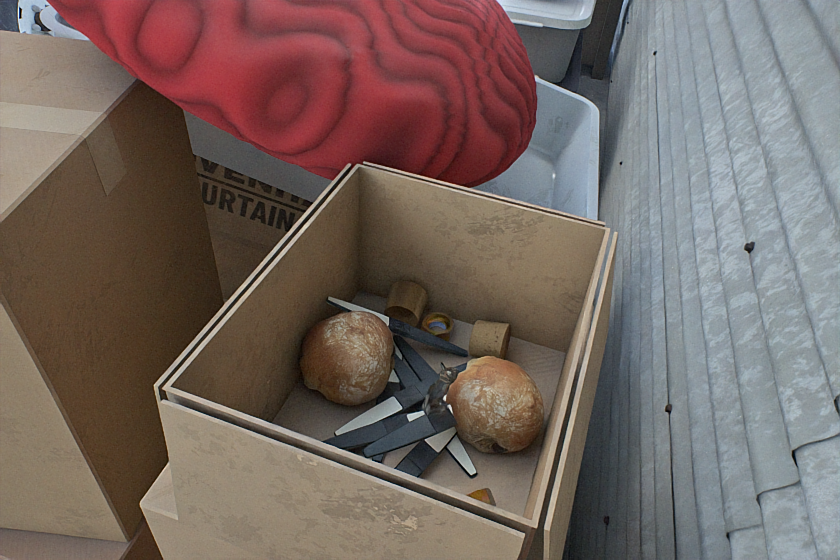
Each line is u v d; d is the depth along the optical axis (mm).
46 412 680
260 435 446
